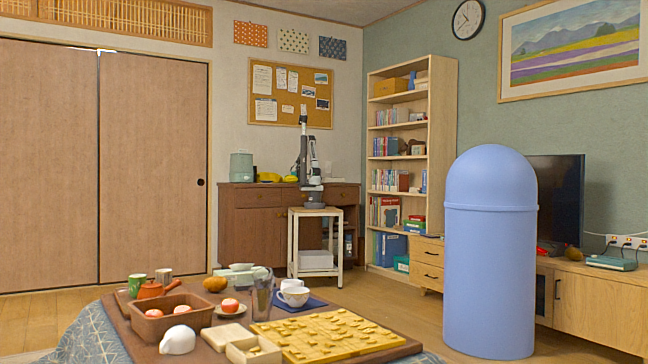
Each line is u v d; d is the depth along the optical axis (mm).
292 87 4280
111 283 3556
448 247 2389
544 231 2678
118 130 3553
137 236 3645
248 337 1265
